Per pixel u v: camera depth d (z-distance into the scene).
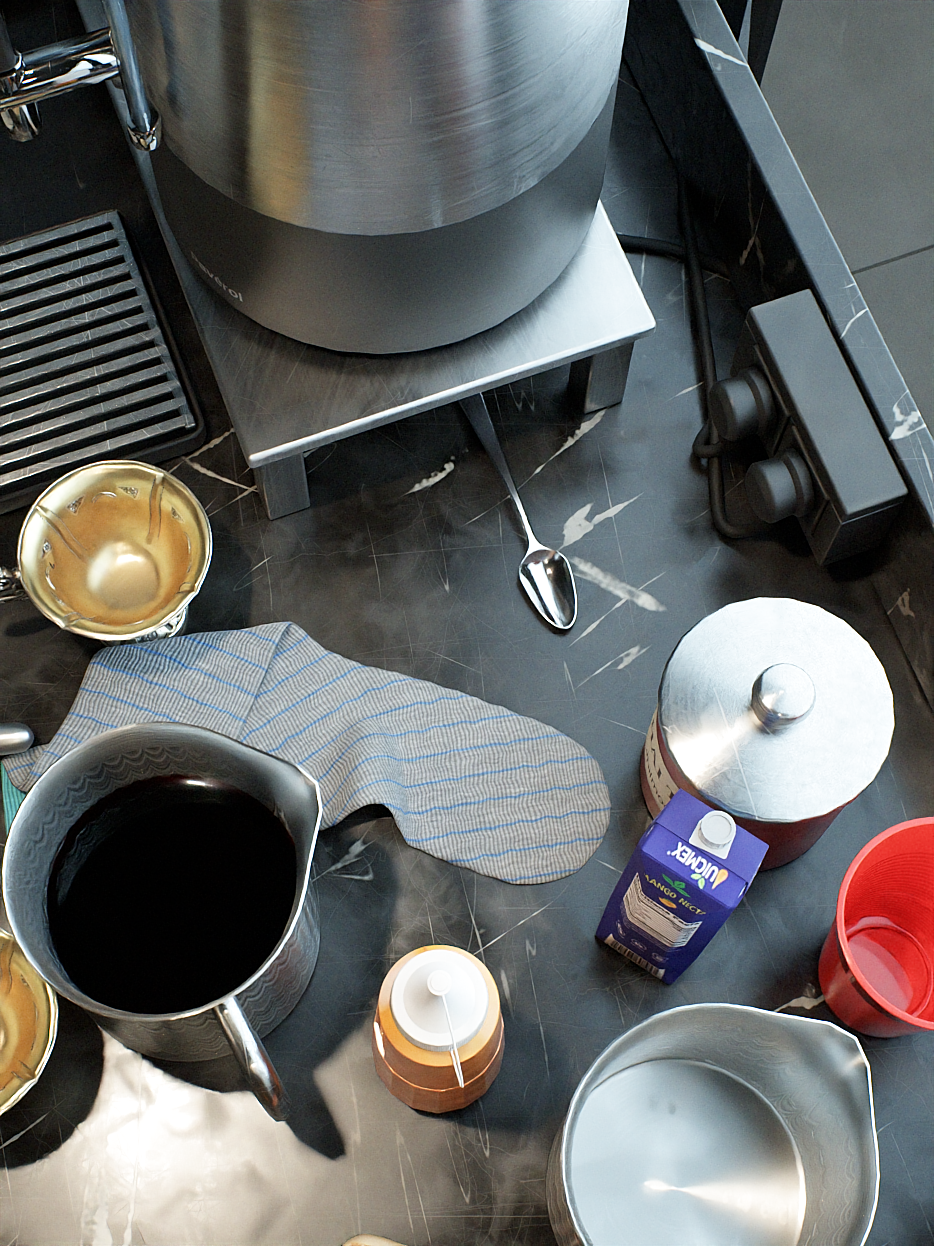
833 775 0.916
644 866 0.870
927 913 0.992
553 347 1.006
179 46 0.797
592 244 1.026
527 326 1.010
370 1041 0.992
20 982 0.933
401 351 0.989
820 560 1.032
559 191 0.921
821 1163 0.924
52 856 0.935
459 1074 0.807
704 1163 0.971
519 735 1.041
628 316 1.013
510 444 1.098
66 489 0.995
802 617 0.941
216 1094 0.982
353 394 0.996
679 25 1.068
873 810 1.034
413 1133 0.977
